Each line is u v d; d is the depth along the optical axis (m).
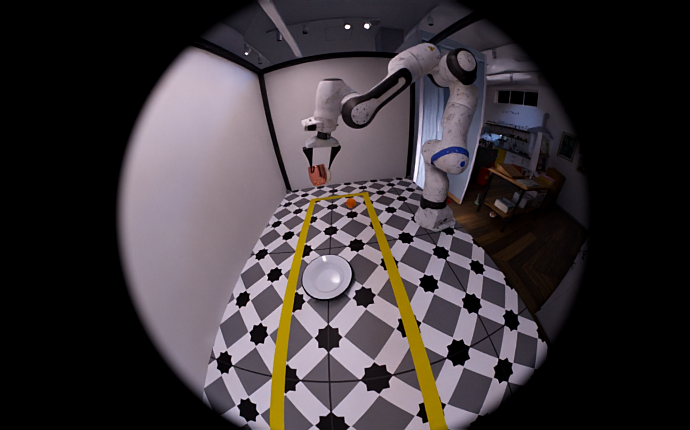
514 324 0.213
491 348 0.194
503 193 2.354
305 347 0.279
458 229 0.587
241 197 0.545
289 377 0.210
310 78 0.663
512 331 0.201
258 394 0.156
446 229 0.598
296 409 0.145
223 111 0.381
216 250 0.372
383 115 0.856
